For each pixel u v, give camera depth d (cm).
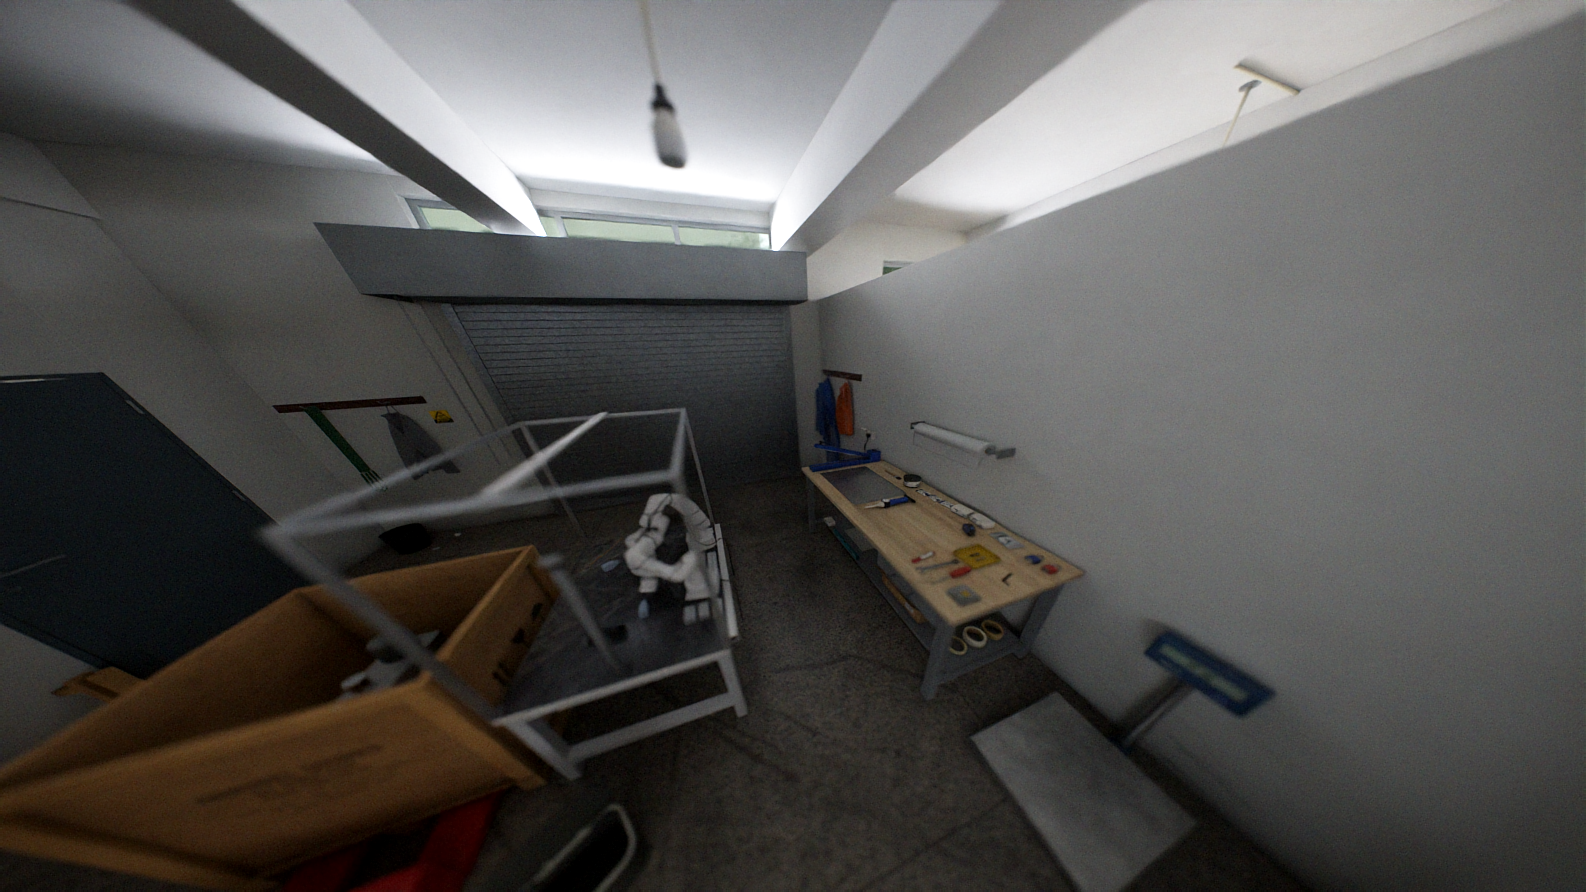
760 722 138.2
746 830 107.4
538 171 198.8
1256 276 77.4
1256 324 78.9
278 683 110.8
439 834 104.8
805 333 327.8
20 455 140.1
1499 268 54.6
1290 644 84.6
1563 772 58.2
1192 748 109.5
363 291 188.0
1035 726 128.3
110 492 158.8
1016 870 97.4
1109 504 117.2
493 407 268.2
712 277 243.5
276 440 224.2
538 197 221.9
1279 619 85.5
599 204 233.6
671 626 123.2
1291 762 89.0
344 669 129.2
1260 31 122.5
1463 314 57.9
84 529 150.3
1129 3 78.6
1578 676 55.6
